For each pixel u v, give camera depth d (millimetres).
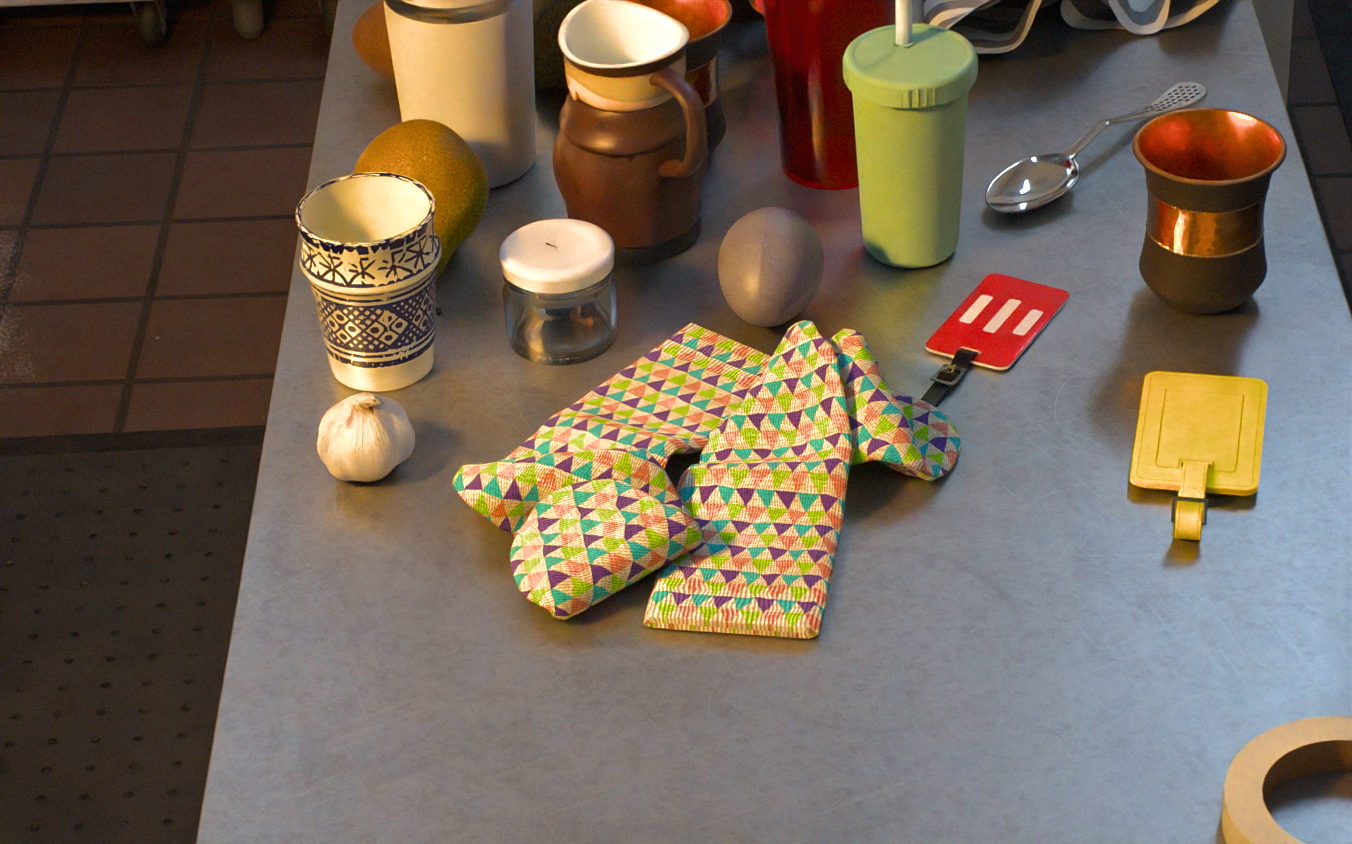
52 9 4176
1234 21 2138
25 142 3900
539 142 2047
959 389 1807
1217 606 1641
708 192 1989
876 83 1832
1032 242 1928
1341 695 1581
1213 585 1655
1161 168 1856
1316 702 1578
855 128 1878
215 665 3059
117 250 3691
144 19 4030
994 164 2002
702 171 1922
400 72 1972
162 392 3454
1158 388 1792
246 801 1552
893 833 1515
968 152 2015
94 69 4041
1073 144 1988
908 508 1719
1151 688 1592
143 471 3319
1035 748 1559
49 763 2954
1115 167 1993
